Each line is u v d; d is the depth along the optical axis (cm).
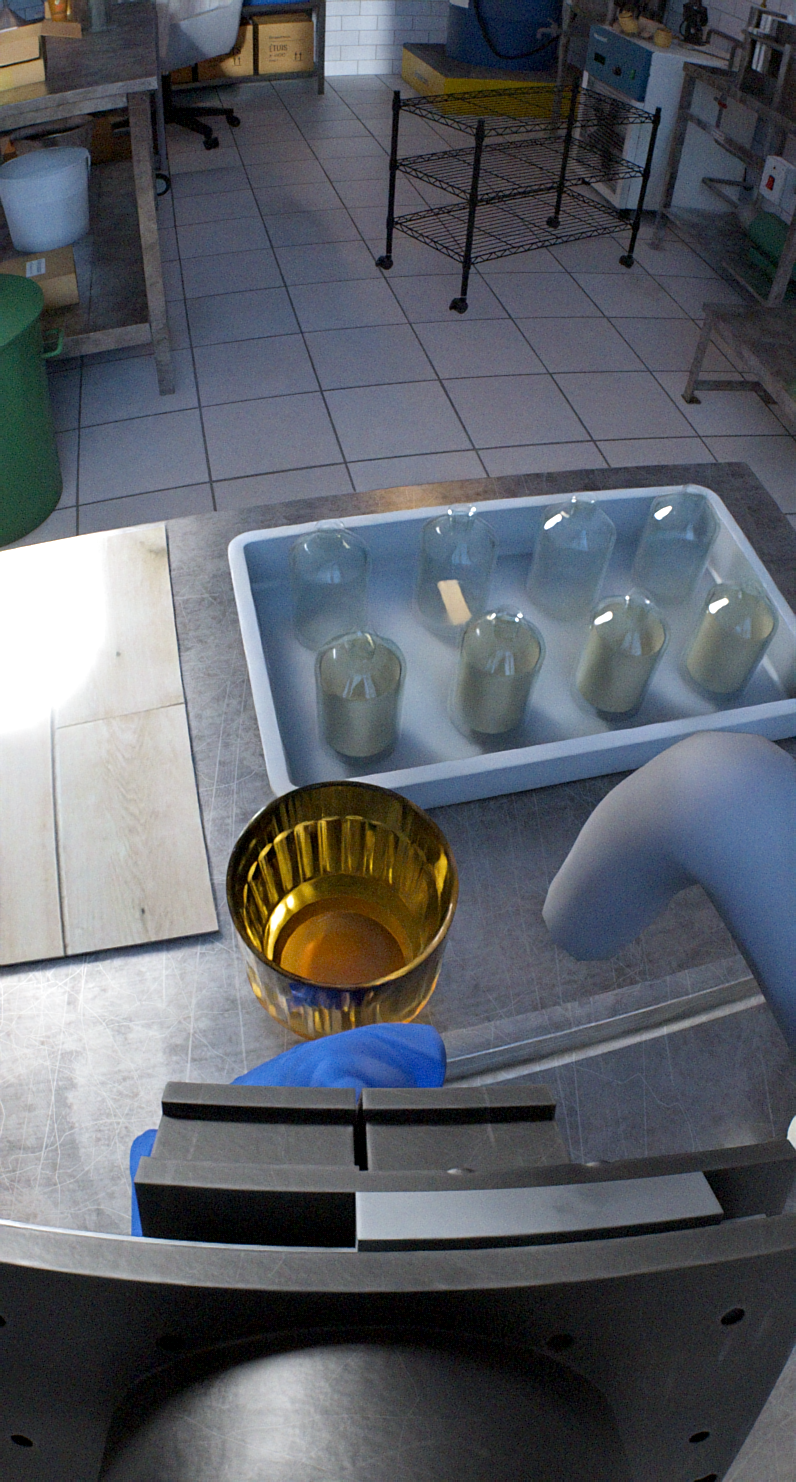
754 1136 36.4
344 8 368.0
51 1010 39.7
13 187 199.8
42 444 172.4
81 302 200.8
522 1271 8.0
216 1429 6.7
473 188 206.5
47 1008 39.7
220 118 352.0
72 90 137.4
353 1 365.0
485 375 221.6
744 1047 38.7
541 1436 6.8
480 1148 10.7
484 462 200.9
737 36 253.5
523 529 55.2
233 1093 11.3
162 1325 7.8
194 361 221.7
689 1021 39.3
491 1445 6.5
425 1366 7.4
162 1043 39.2
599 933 5.4
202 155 318.5
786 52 178.6
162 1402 7.3
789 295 233.3
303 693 49.6
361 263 256.2
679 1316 8.1
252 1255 8.1
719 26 260.4
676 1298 8.0
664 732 44.8
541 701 50.0
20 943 41.0
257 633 47.1
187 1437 6.7
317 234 268.6
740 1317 8.2
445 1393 7.0
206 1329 7.8
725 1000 39.1
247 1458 6.2
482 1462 6.2
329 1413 6.7
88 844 44.1
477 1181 9.5
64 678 49.7
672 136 260.3
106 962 41.2
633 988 36.4
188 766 46.8
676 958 42.4
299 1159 10.3
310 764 47.2
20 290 152.9
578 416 213.8
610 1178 9.5
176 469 196.1
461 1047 34.8
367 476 196.2
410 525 52.8
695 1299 8.0
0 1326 7.8
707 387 220.4
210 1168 9.5
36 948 40.9
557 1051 38.0
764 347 187.9
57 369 220.1
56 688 49.3
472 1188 9.4
